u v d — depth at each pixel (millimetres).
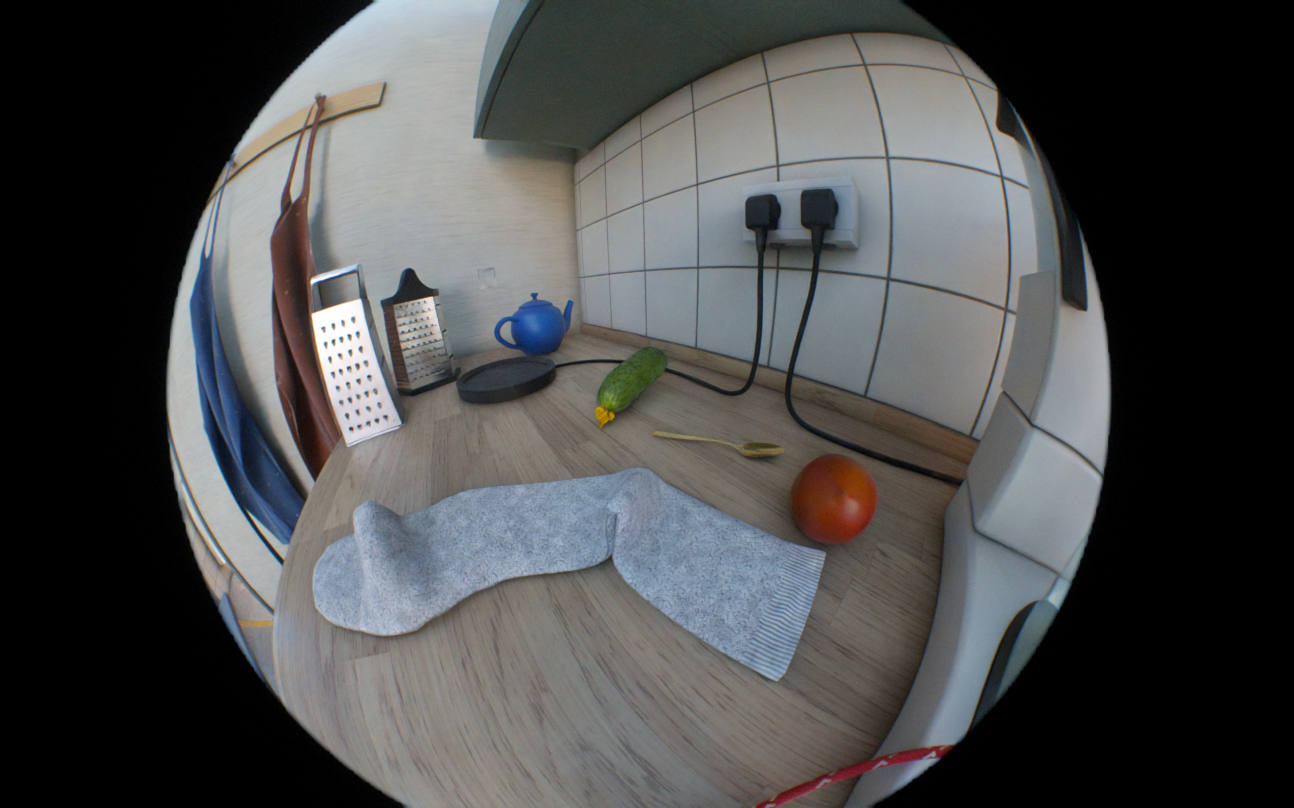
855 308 257
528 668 82
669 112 346
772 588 113
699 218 397
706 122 307
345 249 361
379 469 209
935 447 199
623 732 58
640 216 504
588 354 596
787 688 67
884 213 187
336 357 213
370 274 430
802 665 75
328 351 203
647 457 244
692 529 157
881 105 116
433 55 220
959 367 167
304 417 352
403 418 312
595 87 298
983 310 127
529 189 606
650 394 378
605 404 306
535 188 614
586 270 746
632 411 331
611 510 134
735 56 198
